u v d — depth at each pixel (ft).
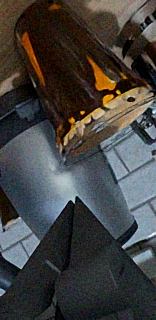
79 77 0.515
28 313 0.263
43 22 0.565
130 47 0.912
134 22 0.870
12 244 2.299
